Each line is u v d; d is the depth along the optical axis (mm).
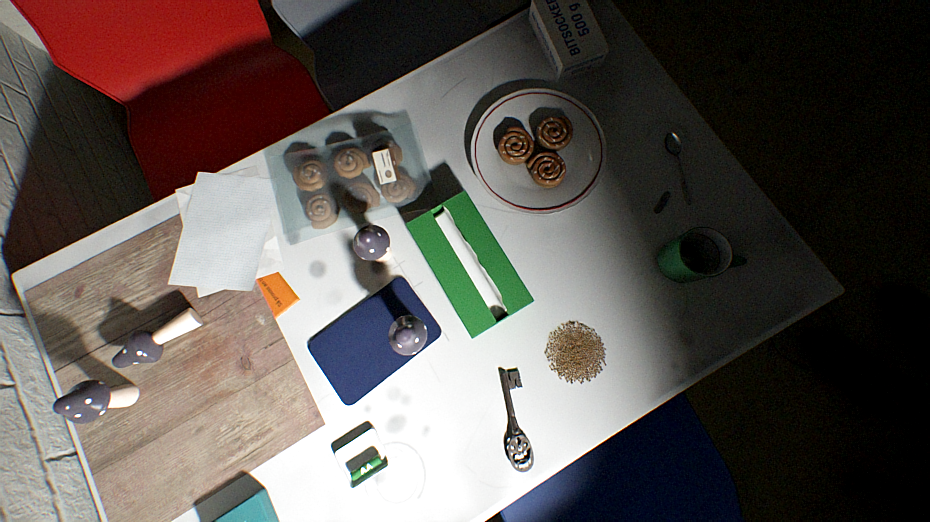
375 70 1215
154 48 1081
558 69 858
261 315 796
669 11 1750
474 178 846
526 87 885
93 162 1308
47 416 780
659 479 982
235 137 1183
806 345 1448
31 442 735
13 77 1201
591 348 771
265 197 843
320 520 725
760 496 1382
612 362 768
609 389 758
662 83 880
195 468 745
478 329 735
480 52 904
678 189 833
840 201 1573
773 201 1578
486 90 885
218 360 780
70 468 769
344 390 762
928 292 1503
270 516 709
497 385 763
